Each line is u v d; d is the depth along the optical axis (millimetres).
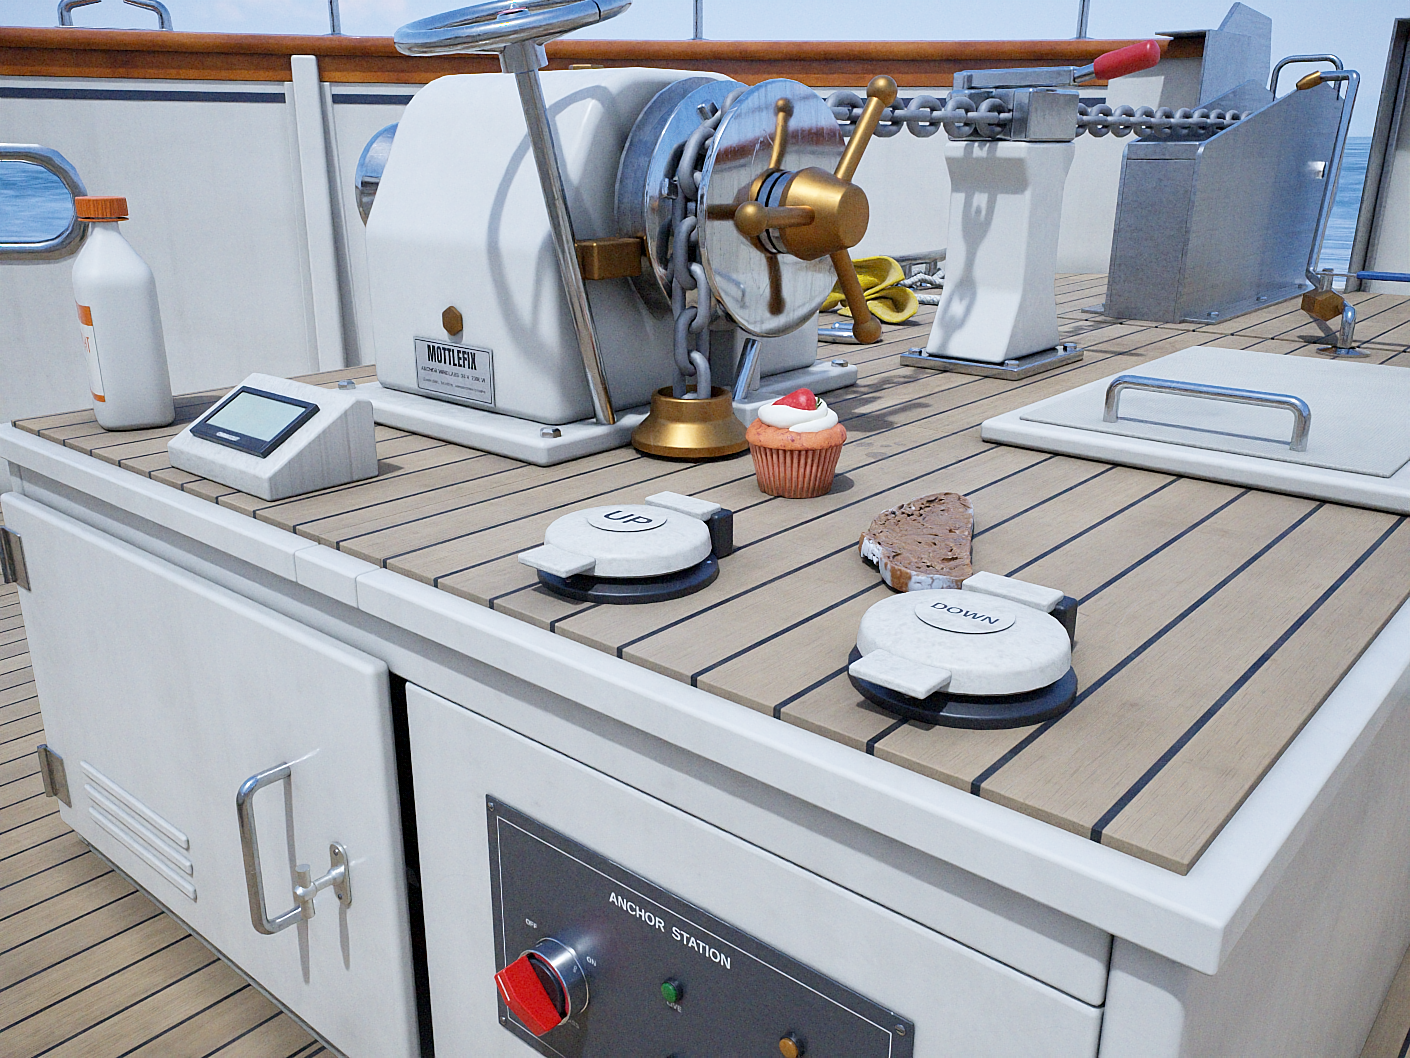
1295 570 739
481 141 1026
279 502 864
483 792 724
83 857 1217
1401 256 2071
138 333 1045
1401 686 625
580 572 683
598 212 981
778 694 570
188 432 948
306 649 789
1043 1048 494
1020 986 494
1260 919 528
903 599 604
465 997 798
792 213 914
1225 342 1561
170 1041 972
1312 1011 708
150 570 922
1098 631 645
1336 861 660
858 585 710
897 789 499
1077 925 468
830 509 855
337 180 2319
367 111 2290
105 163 2249
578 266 941
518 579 716
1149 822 466
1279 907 557
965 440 1052
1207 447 943
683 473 944
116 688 1026
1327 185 1852
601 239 970
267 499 863
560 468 957
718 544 747
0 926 1113
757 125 941
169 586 905
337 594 757
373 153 1246
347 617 780
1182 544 785
